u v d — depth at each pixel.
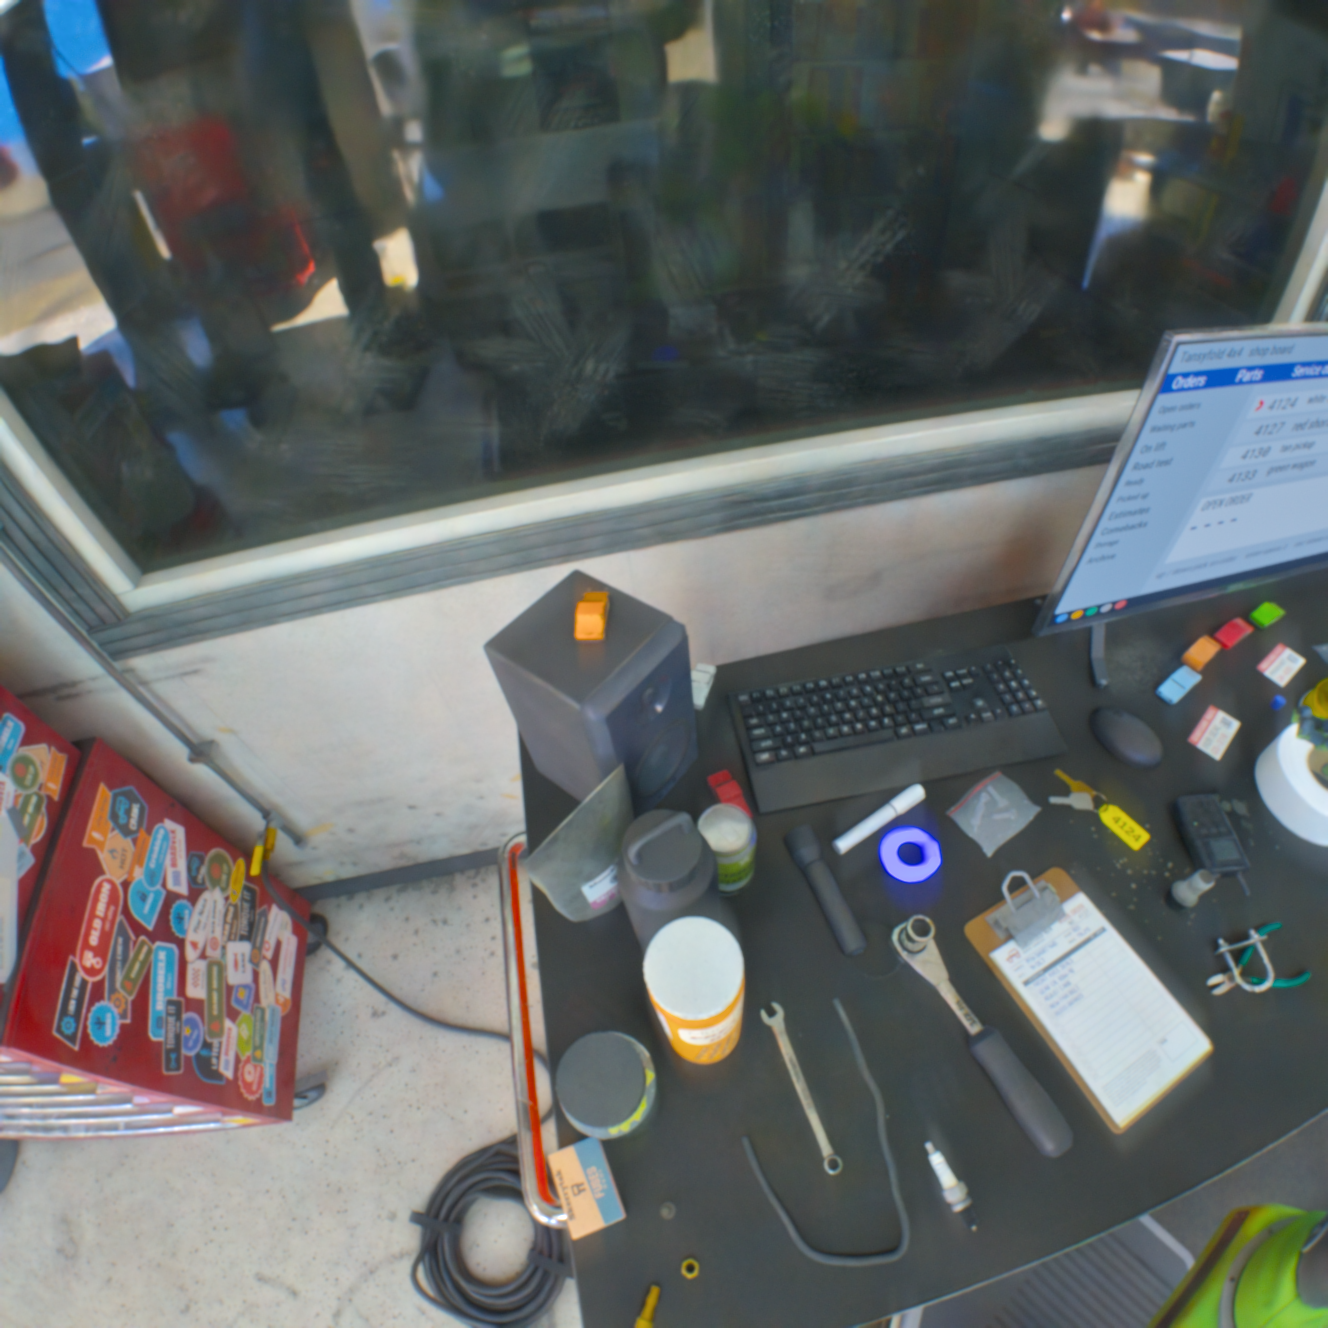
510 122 3.277
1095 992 0.624
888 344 2.504
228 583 1.030
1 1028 0.732
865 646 0.967
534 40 2.997
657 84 3.277
